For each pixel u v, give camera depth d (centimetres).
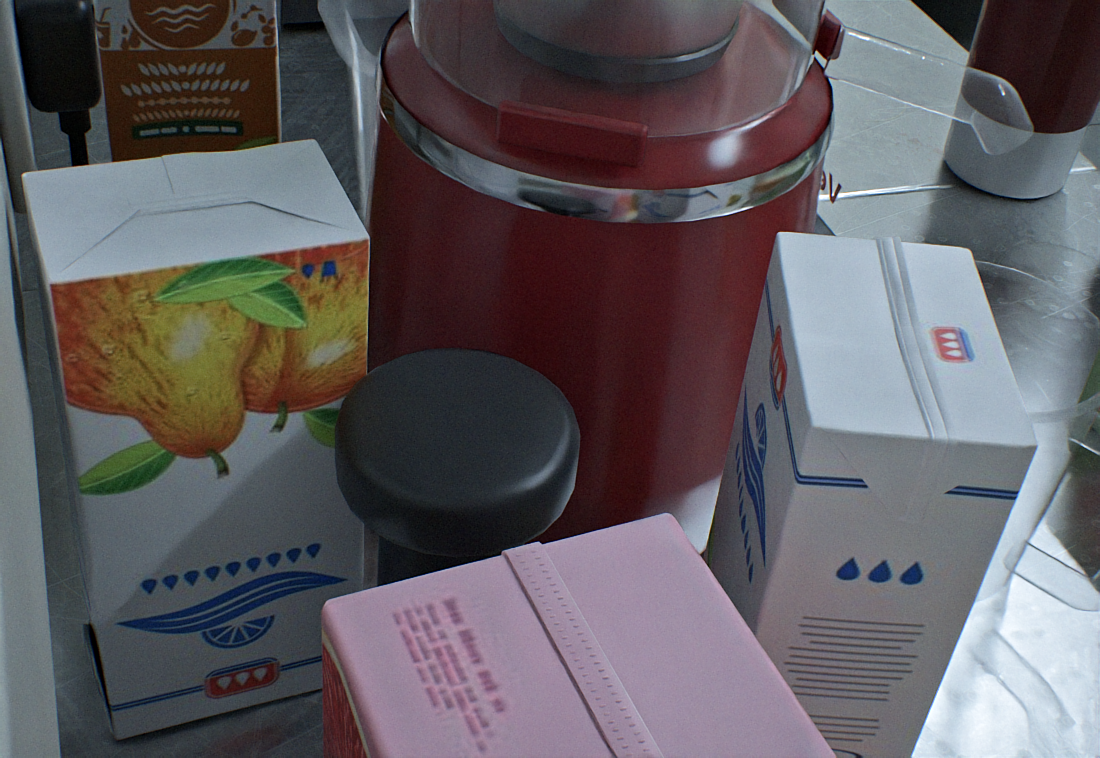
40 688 29.2
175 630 48.3
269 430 44.6
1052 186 84.3
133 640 47.9
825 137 50.3
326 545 48.6
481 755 31.5
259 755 50.9
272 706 52.6
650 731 32.3
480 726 32.0
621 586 35.6
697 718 32.7
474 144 47.1
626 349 49.7
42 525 58.5
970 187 85.3
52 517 58.9
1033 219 83.1
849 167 85.9
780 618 41.5
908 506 38.4
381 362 55.1
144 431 42.8
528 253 47.9
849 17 102.0
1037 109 80.4
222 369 42.5
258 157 44.9
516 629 34.2
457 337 51.1
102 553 45.1
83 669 53.2
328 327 43.1
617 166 46.2
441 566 43.7
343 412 43.0
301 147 45.5
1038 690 56.2
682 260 48.1
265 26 57.9
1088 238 82.0
